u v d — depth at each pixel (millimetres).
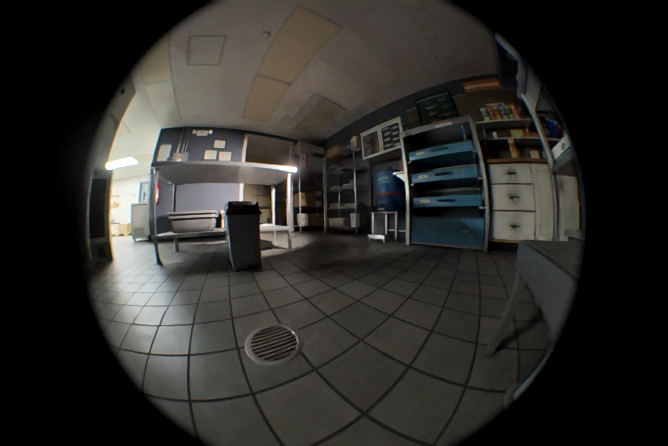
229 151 2467
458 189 1292
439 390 114
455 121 941
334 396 159
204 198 2247
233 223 817
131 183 2028
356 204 2292
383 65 1169
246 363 215
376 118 2286
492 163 793
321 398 154
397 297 538
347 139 2936
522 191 564
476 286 458
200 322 304
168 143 1508
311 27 599
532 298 162
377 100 1974
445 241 1242
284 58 1035
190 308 353
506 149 784
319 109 2285
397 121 1689
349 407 130
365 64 1200
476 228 977
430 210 1761
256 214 930
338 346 310
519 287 115
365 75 1416
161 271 563
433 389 123
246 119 2243
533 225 479
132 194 2147
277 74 1304
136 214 1283
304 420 98
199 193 2168
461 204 1090
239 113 1995
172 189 1761
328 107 2234
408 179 1526
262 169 1296
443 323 320
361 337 340
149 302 250
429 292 529
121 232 1499
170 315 262
